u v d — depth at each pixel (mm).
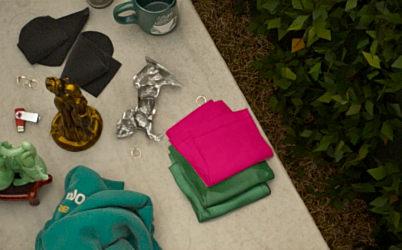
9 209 2117
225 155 2122
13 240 2094
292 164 2931
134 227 1996
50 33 2238
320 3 1963
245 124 2164
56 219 2014
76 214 1971
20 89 2210
